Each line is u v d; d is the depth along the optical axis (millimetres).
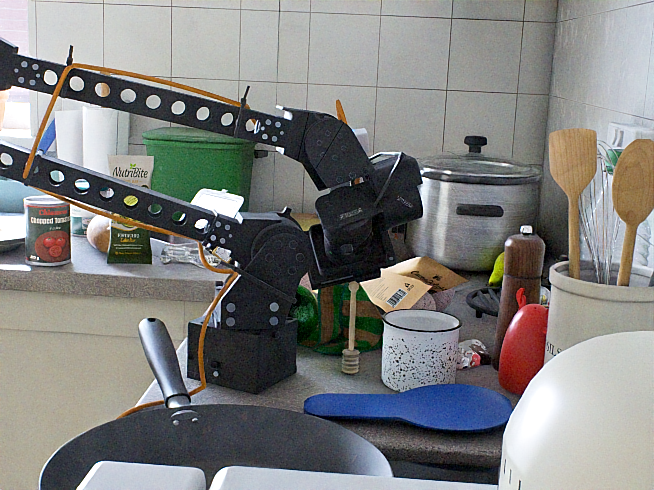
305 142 998
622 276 898
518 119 1998
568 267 1000
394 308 1229
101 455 801
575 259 986
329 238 1062
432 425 937
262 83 2023
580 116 1641
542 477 127
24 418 1608
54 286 1524
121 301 1544
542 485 126
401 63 1992
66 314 1556
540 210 2008
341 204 1033
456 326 1031
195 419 862
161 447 843
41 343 1578
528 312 1044
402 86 2002
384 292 1248
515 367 1042
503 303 1112
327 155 1003
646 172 861
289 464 845
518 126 2001
